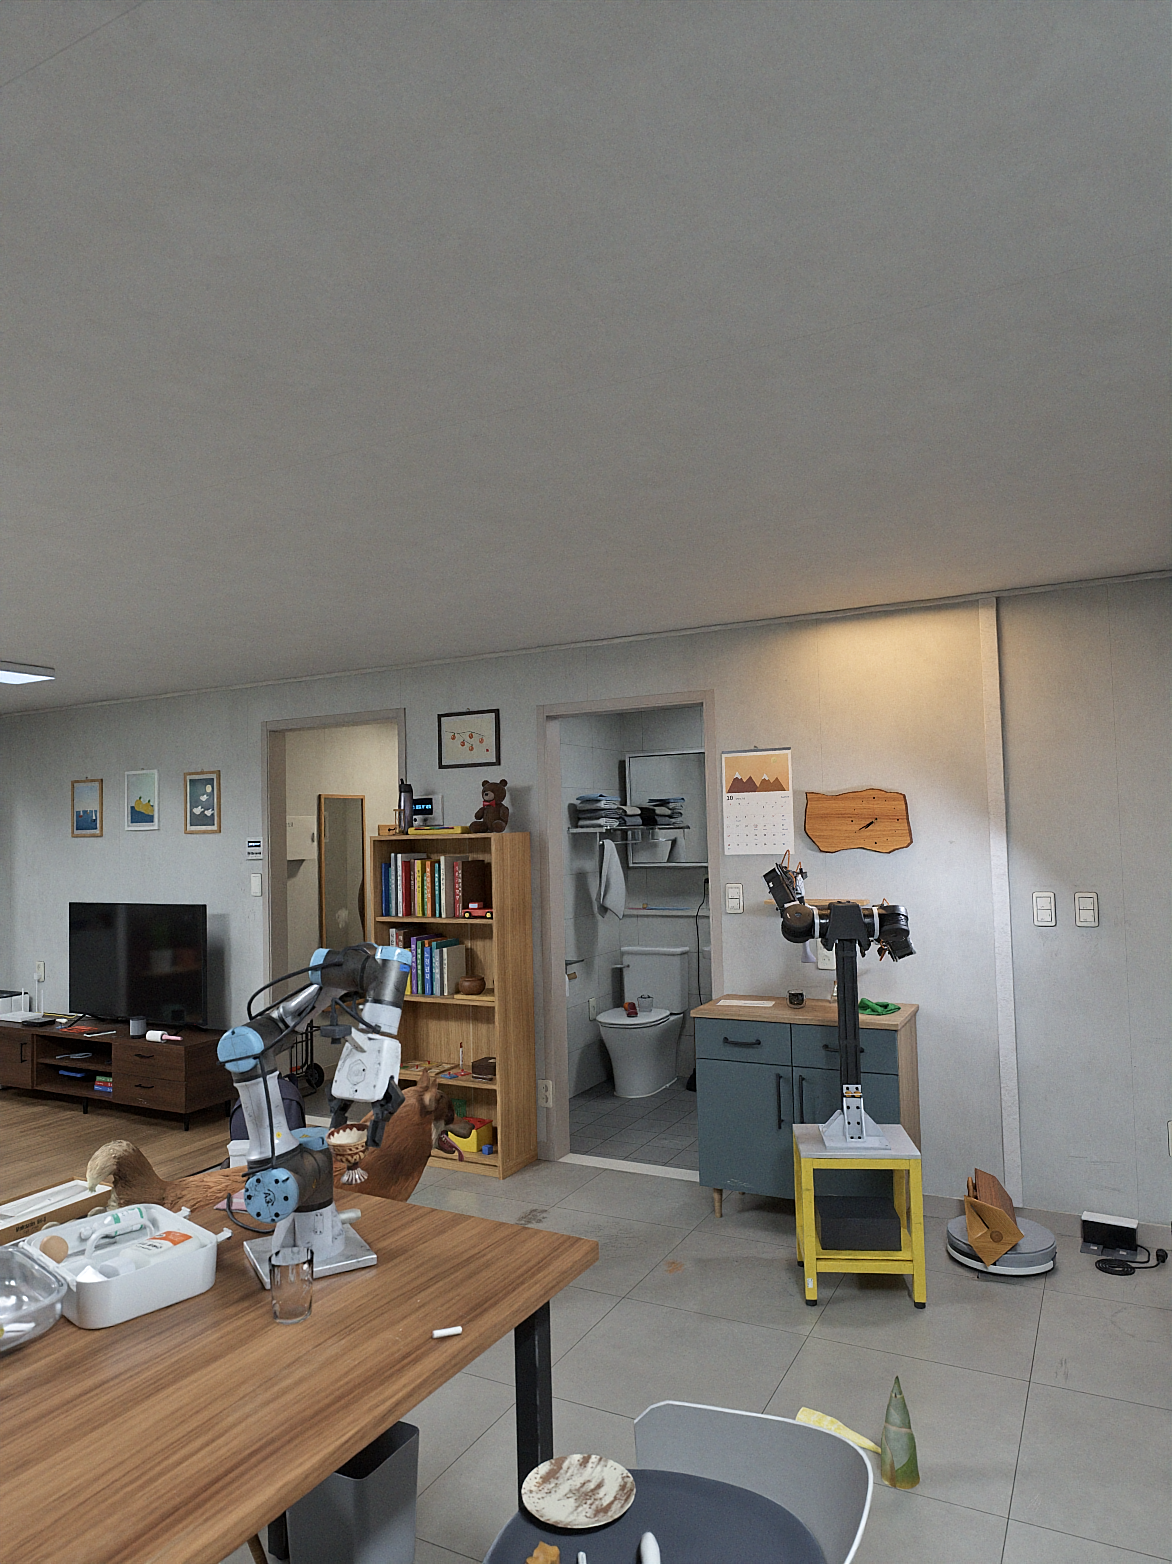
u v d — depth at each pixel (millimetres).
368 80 1148
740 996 4193
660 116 1219
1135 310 1716
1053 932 3700
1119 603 3634
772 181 1349
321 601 3704
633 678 4524
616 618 4140
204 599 3624
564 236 1464
